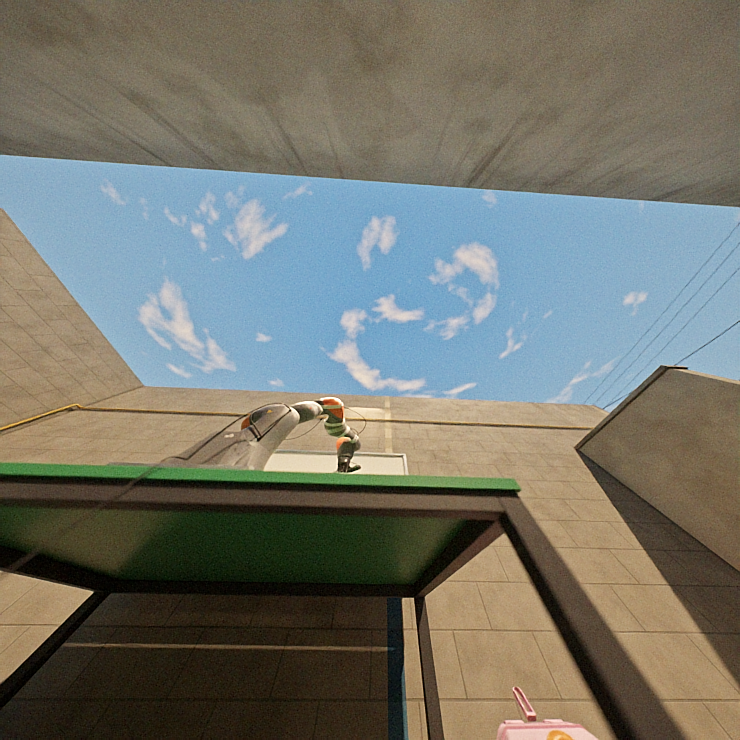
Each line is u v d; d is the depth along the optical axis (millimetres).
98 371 2775
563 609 261
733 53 834
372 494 403
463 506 388
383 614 1029
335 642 937
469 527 514
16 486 381
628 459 1884
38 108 1277
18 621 947
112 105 1227
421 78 989
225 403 2936
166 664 859
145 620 970
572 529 1483
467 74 961
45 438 2081
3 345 2060
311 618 1004
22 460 1808
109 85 1107
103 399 2848
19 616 961
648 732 186
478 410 3134
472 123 1216
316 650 913
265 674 848
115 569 864
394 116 1198
